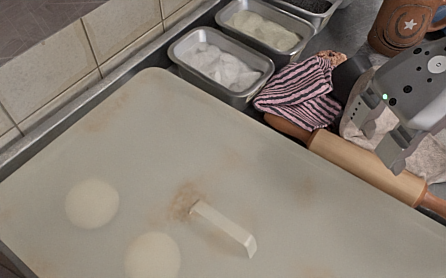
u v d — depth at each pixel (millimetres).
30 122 550
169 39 658
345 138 564
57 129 545
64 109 556
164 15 676
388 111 554
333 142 544
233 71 631
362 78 553
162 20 681
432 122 350
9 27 187
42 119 566
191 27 693
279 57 651
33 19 196
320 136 551
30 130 557
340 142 544
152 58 644
